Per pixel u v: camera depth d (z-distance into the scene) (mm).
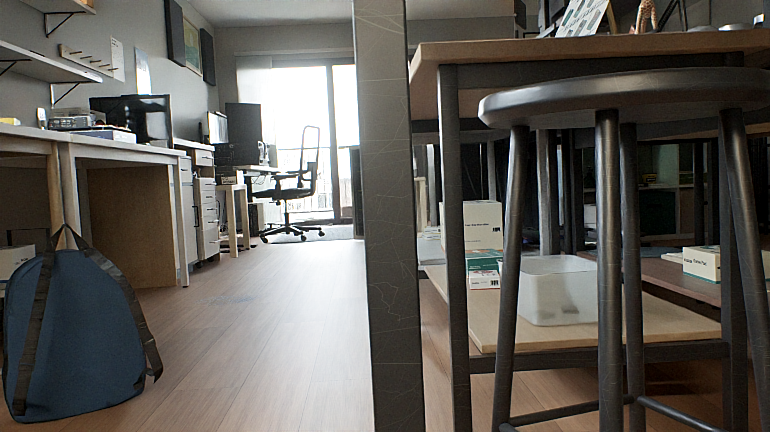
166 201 3583
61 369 1565
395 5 470
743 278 661
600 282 597
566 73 1118
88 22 3968
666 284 1646
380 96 474
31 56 2753
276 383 1766
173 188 3756
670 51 1093
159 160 3185
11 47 2595
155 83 5233
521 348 1174
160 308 2959
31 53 2754
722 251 1170
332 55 7639
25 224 3100
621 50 1074
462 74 1109
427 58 1059
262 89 7559
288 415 1519
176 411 1585
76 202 2215
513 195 752
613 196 593
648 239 4622
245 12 6949
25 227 3098
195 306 2965
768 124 1609
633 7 2098
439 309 2628
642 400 846
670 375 1667
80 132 2614
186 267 3535
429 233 3095
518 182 749
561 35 1793
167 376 1884
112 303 1631
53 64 2950
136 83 4779
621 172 813
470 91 1494
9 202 2970
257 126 7220
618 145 599
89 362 1601
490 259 1938
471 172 3817
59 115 3515
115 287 1634
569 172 2425
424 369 1826
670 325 1243
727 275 1158
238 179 5180
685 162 5018
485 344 1173
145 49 5028
